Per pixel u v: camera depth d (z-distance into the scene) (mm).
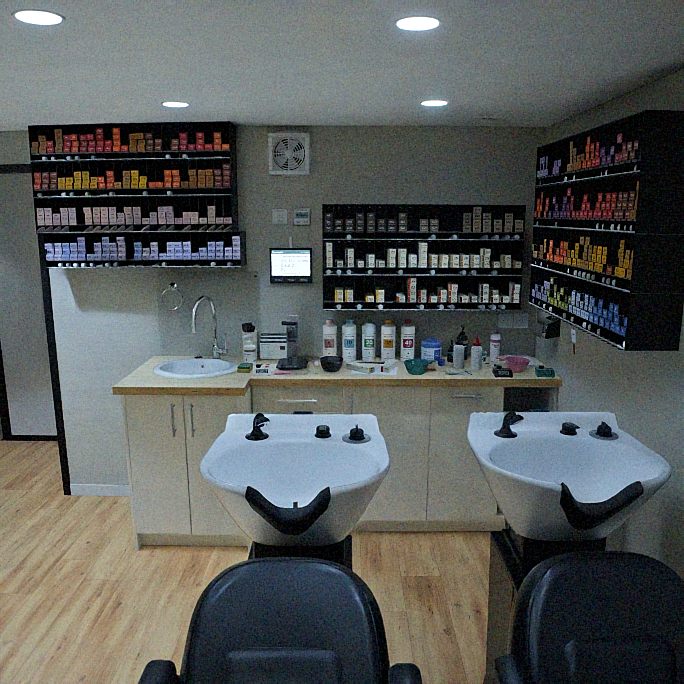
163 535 3153
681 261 1895
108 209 3211
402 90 2342
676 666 1475
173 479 3023
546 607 1523
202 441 2980
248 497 1602
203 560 3030
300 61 1894
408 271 3433
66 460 3673
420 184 3337
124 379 3033
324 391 3094
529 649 1491
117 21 1469
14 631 2463
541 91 2325
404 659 2339
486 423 2126
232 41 1665
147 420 2960
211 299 3349
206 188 3187
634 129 1901
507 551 2037
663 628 1508
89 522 3393
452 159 3308
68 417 3631
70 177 3173
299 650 1479
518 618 1549
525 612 1536
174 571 2930
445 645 2416
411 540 3227
